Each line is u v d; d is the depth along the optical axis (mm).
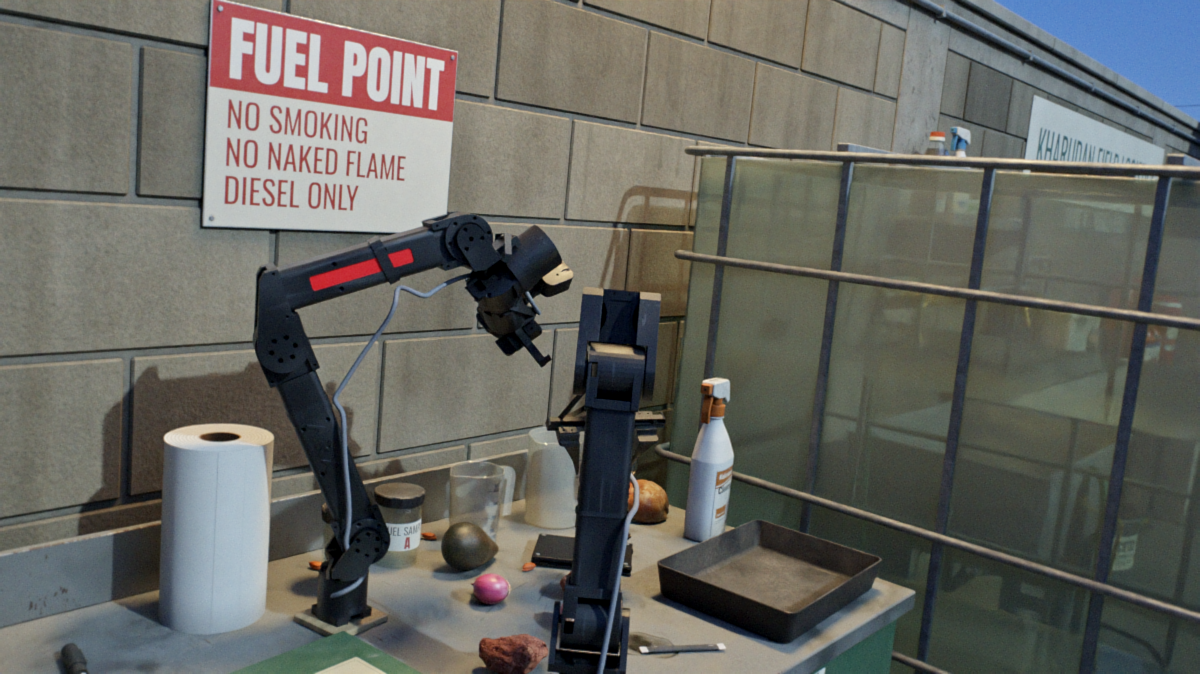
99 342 1221
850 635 1314
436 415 1656
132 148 1220
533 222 1768
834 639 1282
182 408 1315
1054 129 3824
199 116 1272
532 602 1312
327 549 1223
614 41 1850
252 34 1303
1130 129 4699
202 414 1338
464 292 1662
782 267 1726
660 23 1942
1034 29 3450
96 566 1186
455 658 1139
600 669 970
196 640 1127
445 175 1585
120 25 1181
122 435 1265
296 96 1365
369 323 1524
